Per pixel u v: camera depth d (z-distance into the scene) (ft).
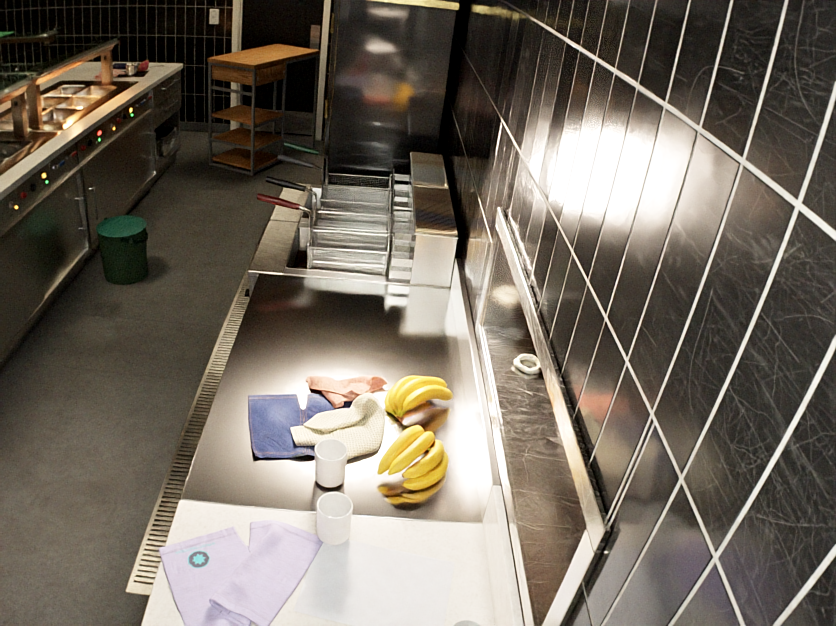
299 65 20.753
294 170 19.068
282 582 4.166
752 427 1.688
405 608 4.124
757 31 1.729
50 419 9.145
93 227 13.008
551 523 3.996
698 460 1.968
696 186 2.130
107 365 10.431
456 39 10.117
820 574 1.304
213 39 19.829
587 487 2.830
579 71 3.539
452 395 5.966
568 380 3.382
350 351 6.542
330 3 19.344
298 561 4.332
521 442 4.625
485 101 6.786
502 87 5.866
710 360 1.963
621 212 2.820
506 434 4.683
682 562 1.975
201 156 19.401
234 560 4.260
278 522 4.589
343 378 6.158
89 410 9.453
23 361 10.186
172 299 12.390
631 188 2.718
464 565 4.481
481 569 4.465
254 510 4.680
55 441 8.784
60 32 19.291
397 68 9.781
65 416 9.255
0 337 9.508
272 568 4.245
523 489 4.229
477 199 6.836
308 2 19.648
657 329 2.374
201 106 21.019
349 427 5.508
